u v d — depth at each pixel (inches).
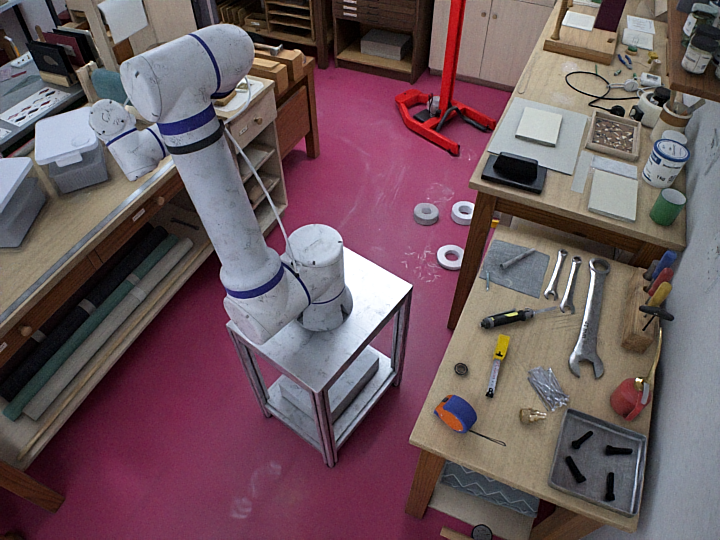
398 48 146.86
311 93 109.76
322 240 51.54
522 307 53.59
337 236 51.93
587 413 45.20
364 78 150.79
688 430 38.44
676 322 49.97
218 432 76.09
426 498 58.76
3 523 65.42
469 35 136.36
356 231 105.85
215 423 77.09
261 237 44.52
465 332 51.48
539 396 46.29
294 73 96.93
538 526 56.01
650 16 99.27
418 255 101.15
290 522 67.21
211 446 74.54
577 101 75.35
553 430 44.17
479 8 129.66
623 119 70.64
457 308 83.82
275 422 77.30
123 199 63.01
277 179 99.98
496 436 43.91
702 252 48.99
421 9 132.20
